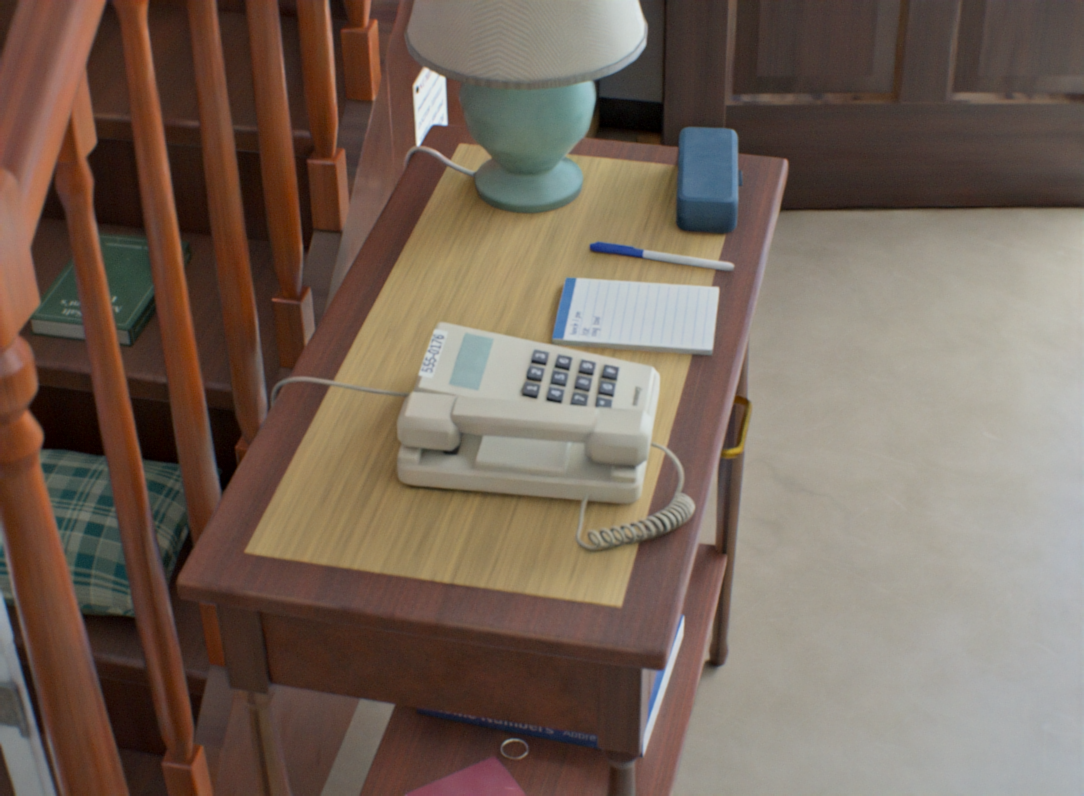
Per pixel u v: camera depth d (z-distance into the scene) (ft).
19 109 4.387
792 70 10.526
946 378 9.759
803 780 7.591
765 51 10.451
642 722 5.084
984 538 8.756
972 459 9.225
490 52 5.912
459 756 6.853
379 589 4.980
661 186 6.600
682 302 5.985
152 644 5.701
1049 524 8.827
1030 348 9.966
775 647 8.208
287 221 6.376
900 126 10.738
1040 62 10.516
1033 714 7.851
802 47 10.440
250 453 5.442
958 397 9.628
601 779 6.757
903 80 10.559
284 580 5.010
